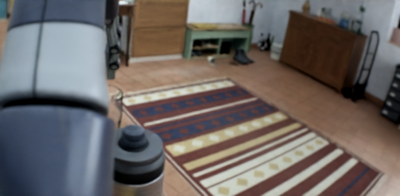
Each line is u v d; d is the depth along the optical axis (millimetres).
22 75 130
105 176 138
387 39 3567
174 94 3236
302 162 2370
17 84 128
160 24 3897
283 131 2812
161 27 3933
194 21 4508
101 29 174
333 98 3772
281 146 2566
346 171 2291
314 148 2588
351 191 2046
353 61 3843
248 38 4752
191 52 4257
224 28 4422
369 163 2427
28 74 130
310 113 3258
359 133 2951
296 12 4407
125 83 3327
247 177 2132
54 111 125
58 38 143
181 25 4082
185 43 4309
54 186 110
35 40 138
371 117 3378
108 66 410
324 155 2495
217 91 3456
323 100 3658
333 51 3961
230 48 4671
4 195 109
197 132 2614
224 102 3221
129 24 3533
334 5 4234
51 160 115
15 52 136
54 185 111
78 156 124
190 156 2287
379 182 2163
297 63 4559
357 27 3955
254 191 1996
